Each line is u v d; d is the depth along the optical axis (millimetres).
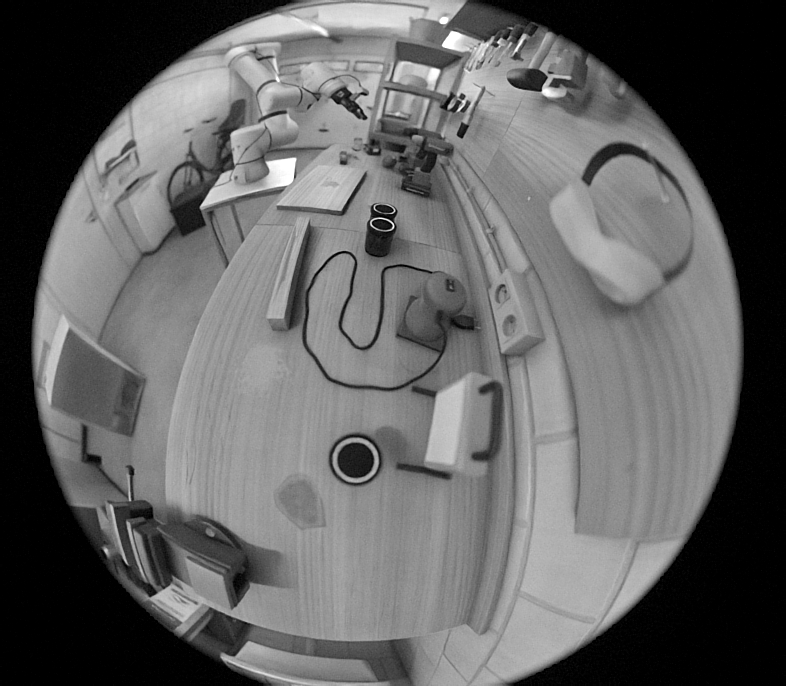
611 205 122
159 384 951
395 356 417
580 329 198
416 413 379
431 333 407
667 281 63
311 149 2886
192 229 1519
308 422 335
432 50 384
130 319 1019
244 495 255
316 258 484
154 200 975
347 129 2597
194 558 111
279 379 354
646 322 104
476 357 455
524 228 304
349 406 361
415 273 522
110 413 517
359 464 253
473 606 200
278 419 325
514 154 291
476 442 220
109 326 895
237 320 379
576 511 157
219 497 238
